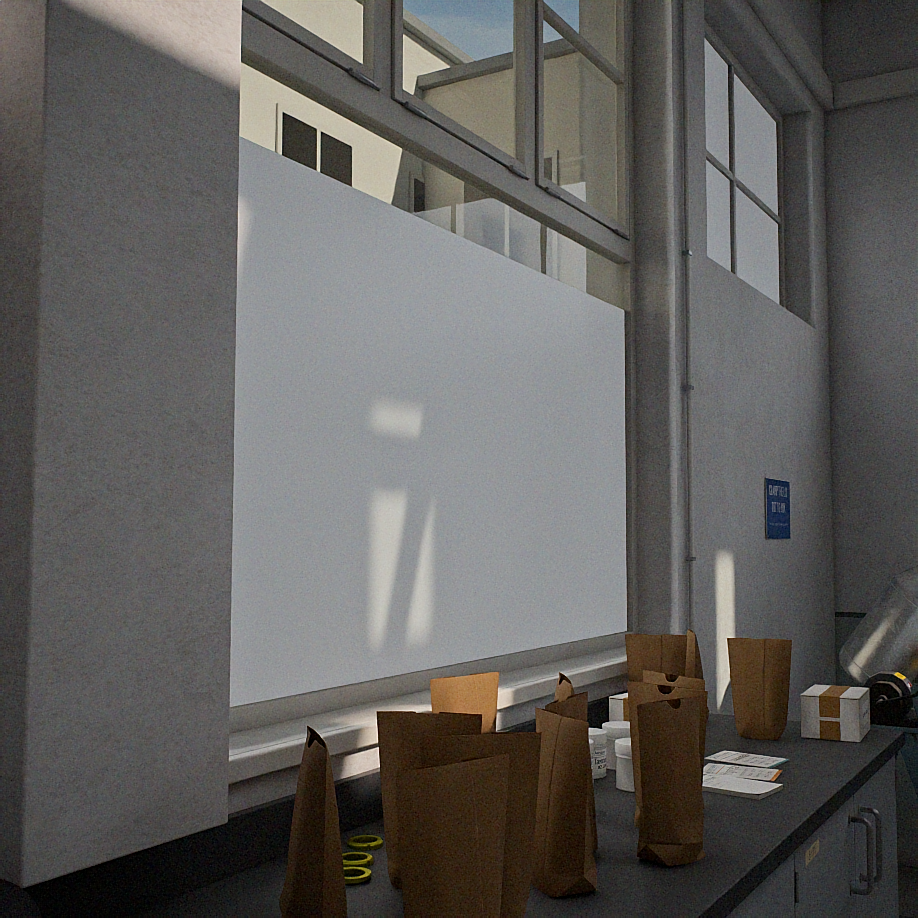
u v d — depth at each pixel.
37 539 1.128
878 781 2.447
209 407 1.349
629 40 3.232
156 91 1.291
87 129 1.202
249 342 1.797
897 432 4.655
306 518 1.907
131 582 1.233
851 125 4.833
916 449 4.611
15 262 1.163
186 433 1.314
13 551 1.136
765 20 4.028
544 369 2.722
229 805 1.524
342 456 2.002
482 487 2.437
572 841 1.404
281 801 1.588
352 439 2.029
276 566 1.835
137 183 1.261
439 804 1.123
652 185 3.199
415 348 2.223
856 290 4.779
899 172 4.715
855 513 4.724
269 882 1.468
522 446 2.607
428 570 2.236
